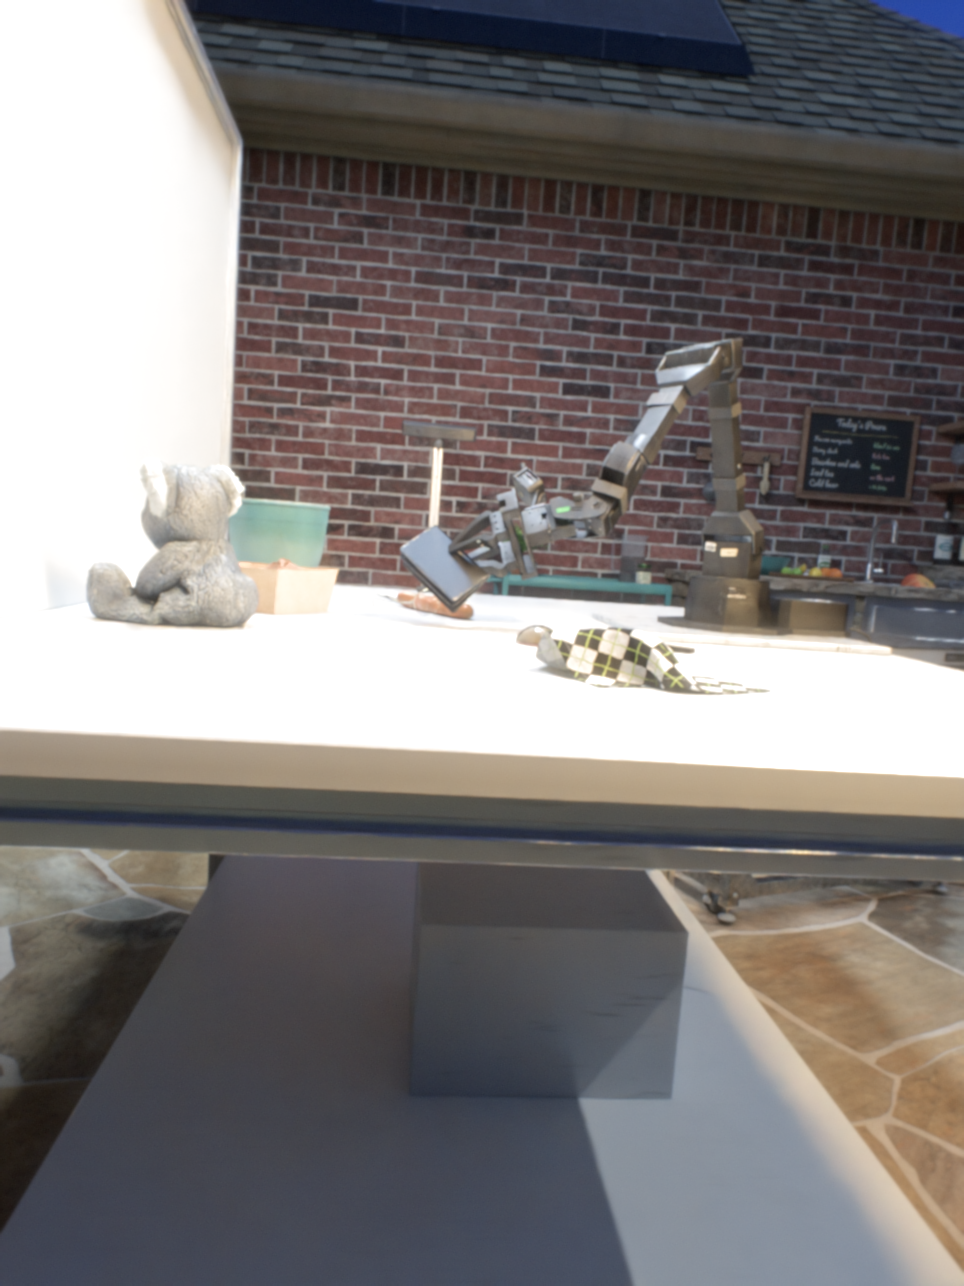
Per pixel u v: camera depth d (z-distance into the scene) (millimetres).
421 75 3818
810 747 565
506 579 3803
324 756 486
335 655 843
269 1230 950
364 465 4206
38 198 983
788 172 3882
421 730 534
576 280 4172
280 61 3733
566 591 4353
